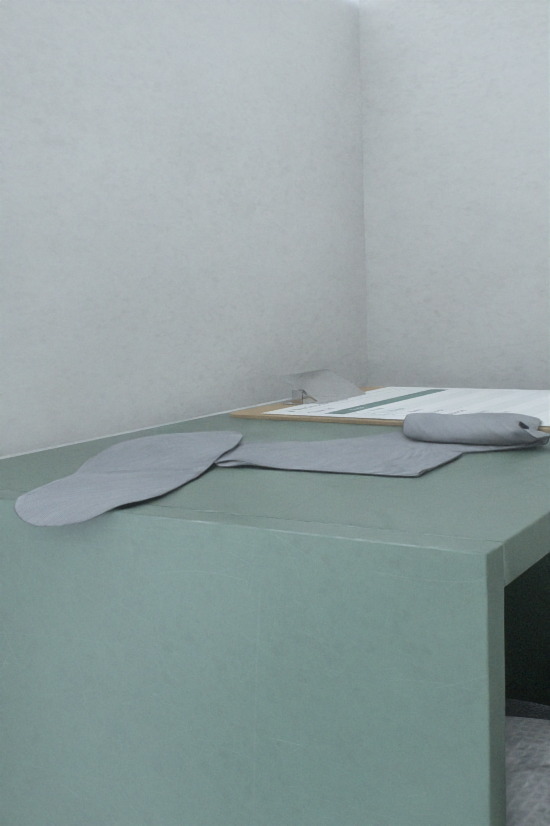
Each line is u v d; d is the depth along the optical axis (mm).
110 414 736
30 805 514
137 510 458
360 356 1069
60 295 689
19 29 650
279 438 670
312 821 419
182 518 438
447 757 381
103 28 716
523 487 478
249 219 882
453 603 372
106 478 528
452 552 370
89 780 489
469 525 405
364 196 1063
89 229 711
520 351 992
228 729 437
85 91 703
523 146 966
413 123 1023
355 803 406
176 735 454
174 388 799
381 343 1073
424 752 386
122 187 739
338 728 406
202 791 450
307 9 953
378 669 393
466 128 994
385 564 385
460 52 988
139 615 458
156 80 768
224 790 443
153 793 466
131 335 753
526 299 982
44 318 677
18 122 651
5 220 645
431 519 418
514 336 993
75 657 483
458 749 378
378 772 399
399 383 1067
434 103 1009
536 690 932
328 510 443
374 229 1061
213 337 842
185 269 806
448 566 371
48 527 483
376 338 1075
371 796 402
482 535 388
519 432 574
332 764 410
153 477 527
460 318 1021
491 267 997
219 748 441
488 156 985
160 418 786
